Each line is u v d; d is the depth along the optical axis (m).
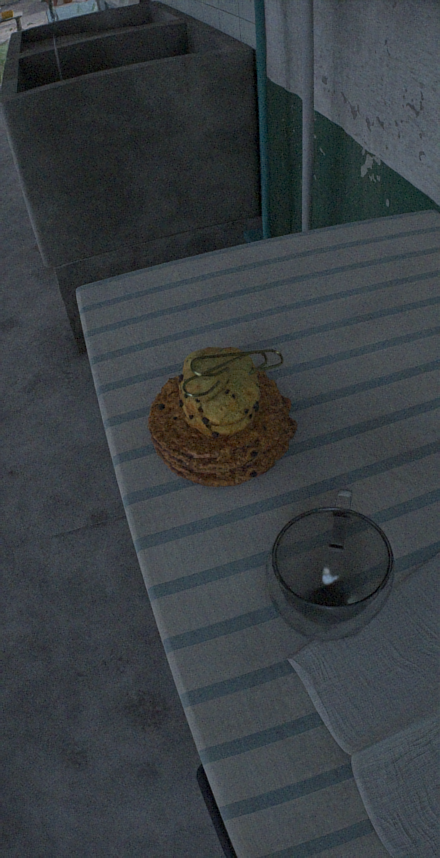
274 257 0.788
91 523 1.533
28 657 1.286
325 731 0.400
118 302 0.745
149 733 1.163
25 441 1.729
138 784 1.082
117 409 0.625
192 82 1.401
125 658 1.285
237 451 0.552
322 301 0.722
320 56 1.087
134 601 1.382
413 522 0.516
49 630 1.334
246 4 1.311
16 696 1.218
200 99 1.447
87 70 1.760
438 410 0.599
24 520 1.546
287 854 0.336
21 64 1.654
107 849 0.974
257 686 0.429
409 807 0.350
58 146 1.416
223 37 1.503
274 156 1.569
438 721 0.388
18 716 1.184
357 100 1.022
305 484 0.551
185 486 0.557
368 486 0.545
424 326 0.684
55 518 1.547
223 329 0.697
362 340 0.673
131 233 1.700
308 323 0.696
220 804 0.368
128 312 0.730
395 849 0.328
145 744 1.146
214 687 0.430
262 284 0.750
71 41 1.703
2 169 3.105
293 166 1.461
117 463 0.580
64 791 1.065
